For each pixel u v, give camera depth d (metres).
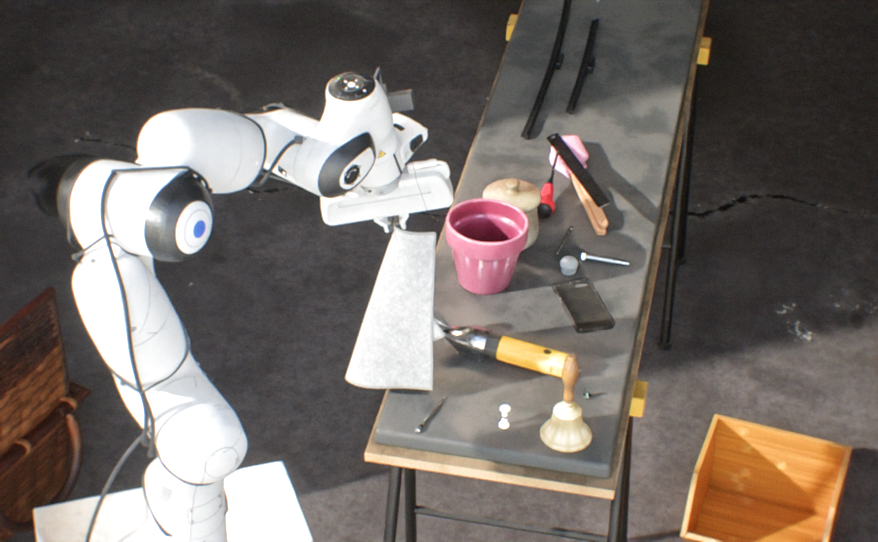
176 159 2.564
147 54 5.600
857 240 4.972
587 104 4.019
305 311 4.672
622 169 3.831
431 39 5.718
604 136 3.924
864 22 5.869
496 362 3.344
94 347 4.541
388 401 3.255
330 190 2.855
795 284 4.816
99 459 4.237
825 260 4.899
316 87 5.486
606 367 3.342
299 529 3.050
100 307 2.535
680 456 4.300
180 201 2.496
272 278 4.772
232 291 4.726
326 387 4.450
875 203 5.107
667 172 3.831
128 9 5.802
